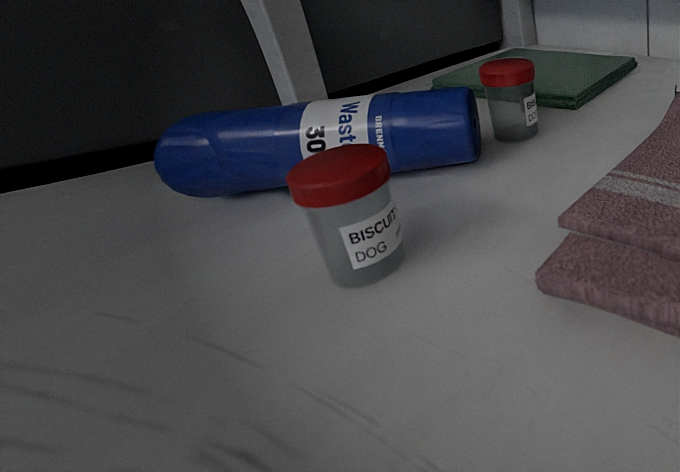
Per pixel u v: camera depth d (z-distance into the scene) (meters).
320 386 0.177
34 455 0.184
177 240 0.271
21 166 0.370
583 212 0.237
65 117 0.373
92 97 0.376
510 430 0.156
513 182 0.314
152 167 0.358
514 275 0.229
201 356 0.198
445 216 0.279
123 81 0.382
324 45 0.486
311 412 0.169
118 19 0.378
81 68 0.372
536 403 0.165
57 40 0.367
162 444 0.174
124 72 0.382
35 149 0.370
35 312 0.240
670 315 0.181
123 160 0.407
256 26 0.394
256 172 0.288
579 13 0.647
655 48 0.609
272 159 0.288
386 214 0.223
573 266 0.209
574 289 0.197
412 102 0.311
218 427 0.173
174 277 0.243
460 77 0.500
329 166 0.212
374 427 0.161
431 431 0.157
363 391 0.173
